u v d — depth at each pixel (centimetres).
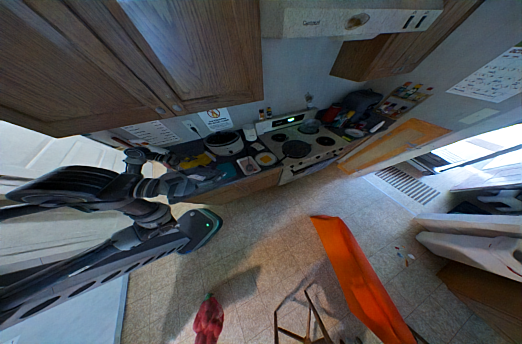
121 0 22.4
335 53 71.3
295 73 72.9
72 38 23.8
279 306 93.7
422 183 162.6
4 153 75.2
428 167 162.5
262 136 105.4
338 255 90.8
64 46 24.4
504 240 79.1
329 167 184.9
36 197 13.9
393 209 141.0
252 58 38.6
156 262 113.1
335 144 96.3
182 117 70.2
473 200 146.1
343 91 105.9
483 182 137.3
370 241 120.6
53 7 20.7
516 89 57.6
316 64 72.9
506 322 70.6
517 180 115.1
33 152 86.5
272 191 159.8
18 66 24.3
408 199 148.6
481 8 55.2
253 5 29.8
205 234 107.5
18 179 76.0
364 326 86.6
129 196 20.1
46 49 23.8
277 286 101.0
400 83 89.0
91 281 46.7
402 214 137.0
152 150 76.2
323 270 107.0
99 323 77.4
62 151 101.3
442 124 82.4
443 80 73.2
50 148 95.6
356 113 101.7
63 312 69.1
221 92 44.9
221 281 103.7
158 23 26.1
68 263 26.6
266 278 104.3
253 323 88.6
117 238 31.5
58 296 39.7
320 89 92.9
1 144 76.1
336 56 73.3
